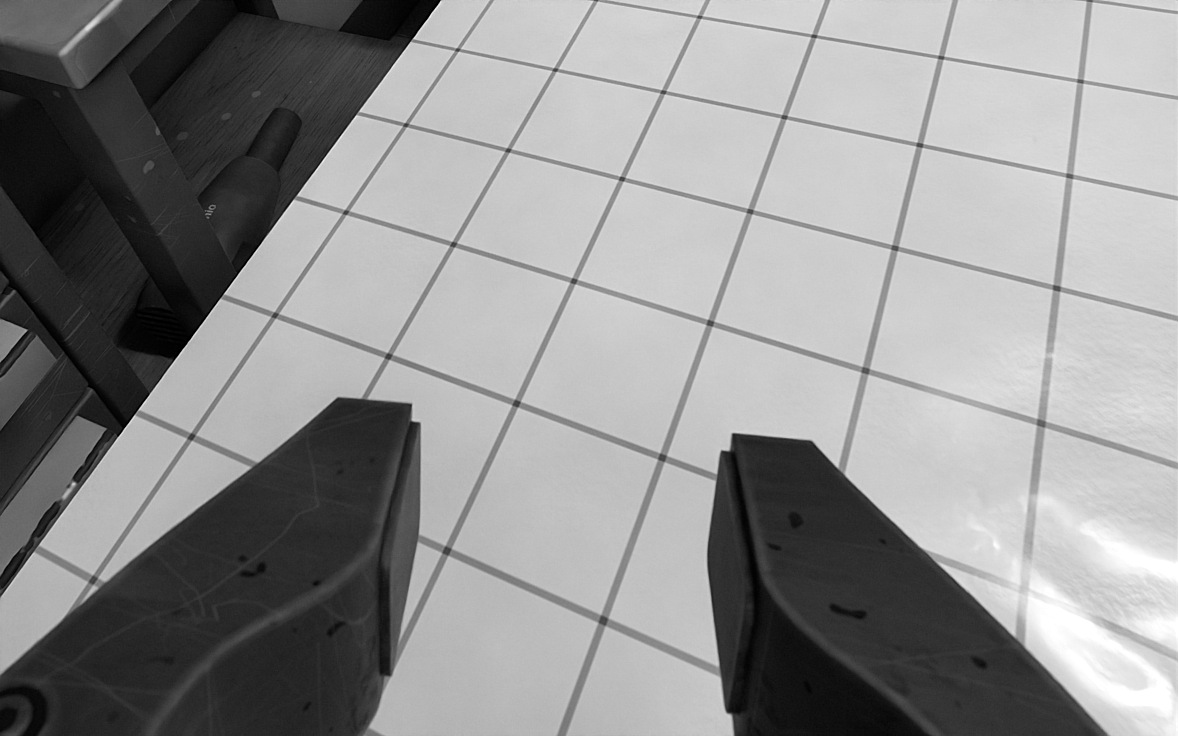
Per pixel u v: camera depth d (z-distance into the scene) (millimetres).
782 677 90
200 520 96
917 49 378
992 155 337
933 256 313
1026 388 279
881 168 341
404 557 106
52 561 290
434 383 310
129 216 566
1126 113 340
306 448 106
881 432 277
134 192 546
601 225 343
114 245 1053
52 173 1118
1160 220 309
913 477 267
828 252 321
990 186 328
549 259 336
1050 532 252
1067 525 252
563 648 251
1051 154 334
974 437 272
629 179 355
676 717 237
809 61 382
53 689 79
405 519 105
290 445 106
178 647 83
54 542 294
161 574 90
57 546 293
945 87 362
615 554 265
